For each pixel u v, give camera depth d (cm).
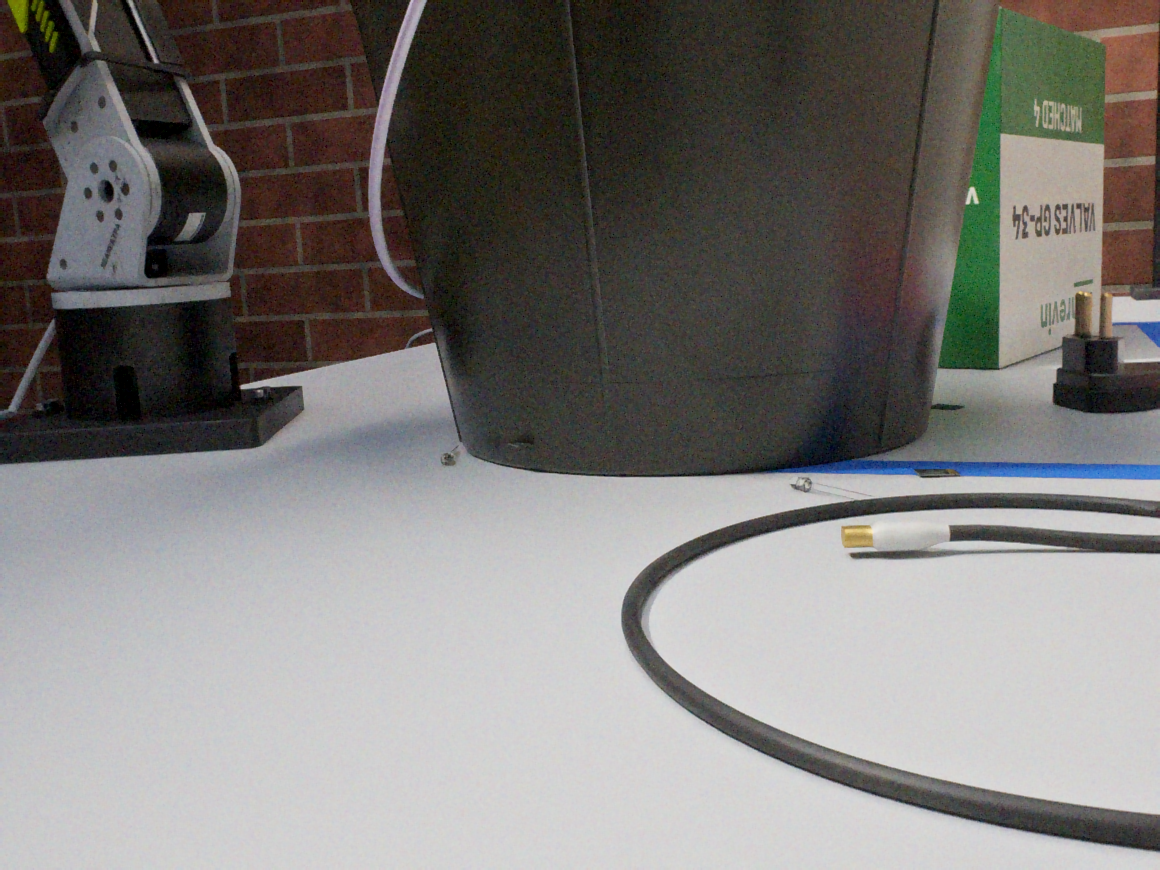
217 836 19.6
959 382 68.9
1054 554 33.1
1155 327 93.9
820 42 41.7
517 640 28.5
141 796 21.3
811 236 43.9
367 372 93.7
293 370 184.3
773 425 46.0
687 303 44.2
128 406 67.3
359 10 50.5
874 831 18.6
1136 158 137.3
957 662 25.5
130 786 21.7
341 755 22.5
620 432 46.5
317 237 178.5
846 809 19.3
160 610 32.6
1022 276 75.8
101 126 60.1
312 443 60.0
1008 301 73.9
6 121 196.0
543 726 23.3
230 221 64.8
